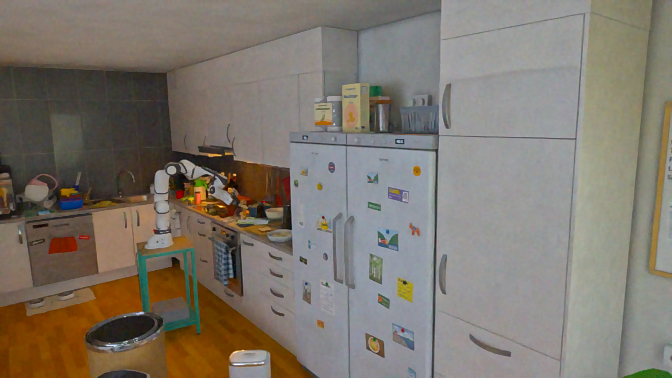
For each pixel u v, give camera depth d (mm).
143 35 3138
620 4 1550
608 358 1895
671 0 1704
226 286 4035
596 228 1641
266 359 2673
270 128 3620
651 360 1897
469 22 1755
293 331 3173
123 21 2687
